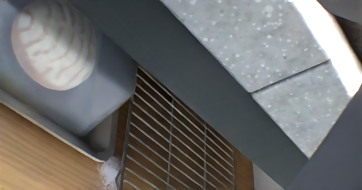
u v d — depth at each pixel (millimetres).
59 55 432
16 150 402
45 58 426
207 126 748
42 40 423
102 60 564
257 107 269
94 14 213
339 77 215
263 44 199
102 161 470
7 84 419
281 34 194
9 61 431
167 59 237
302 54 203
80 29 457
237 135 293
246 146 303
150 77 626
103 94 533
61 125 463
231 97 262
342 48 260
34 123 410
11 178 385
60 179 436
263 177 820
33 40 422
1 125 397
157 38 226
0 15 441
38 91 452
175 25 218
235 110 271
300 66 210
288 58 206
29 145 418
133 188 527
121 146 538
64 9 449
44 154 430
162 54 235
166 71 245
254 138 295
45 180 418
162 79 250
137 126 555
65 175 444
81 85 514
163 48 231
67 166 451
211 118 278
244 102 265
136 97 604
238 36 196
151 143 594
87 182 467
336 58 219
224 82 251
